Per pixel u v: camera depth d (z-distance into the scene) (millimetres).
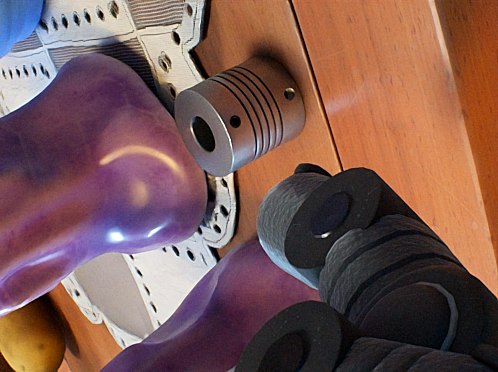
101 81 313
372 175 151
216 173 254
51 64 404
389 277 128
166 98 318
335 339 107
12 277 296
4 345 633
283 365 111
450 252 137
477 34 200
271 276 275
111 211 312
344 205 150
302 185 171
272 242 171
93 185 304
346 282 135
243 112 240
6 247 284
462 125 202
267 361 114
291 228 160
